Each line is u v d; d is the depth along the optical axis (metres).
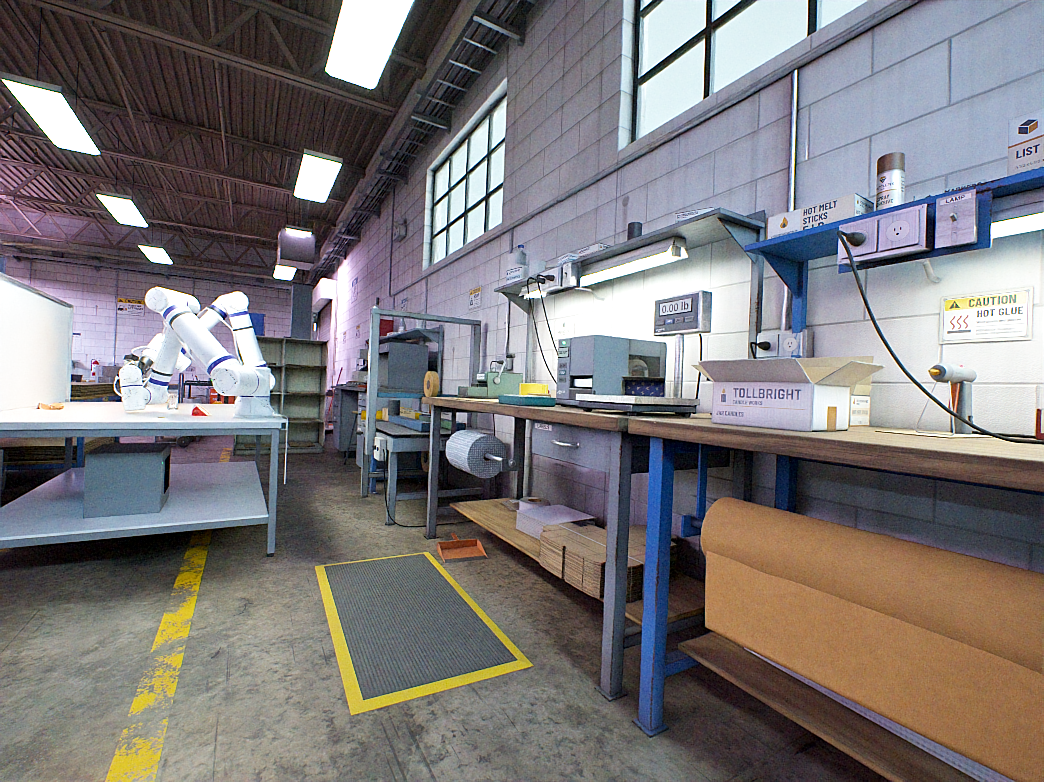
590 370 1.961
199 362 13.416
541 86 3.358
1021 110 1.224
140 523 2.257
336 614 1.906
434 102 5.409
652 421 1.282
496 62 4.017
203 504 2.646
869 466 0.830
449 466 4.616
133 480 2.388
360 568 2.393
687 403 1.588
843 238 1.152
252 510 2.570
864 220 1.215
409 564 2.475
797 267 1.661
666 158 2.308
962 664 0.752
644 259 2.149
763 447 1.003
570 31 3.064
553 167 3.186
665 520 1.324
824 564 0.940
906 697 0.816
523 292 2.941
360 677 1.501
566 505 2.925
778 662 1.016
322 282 10.981
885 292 1.486
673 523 2.194
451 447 2.603
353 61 4.181
